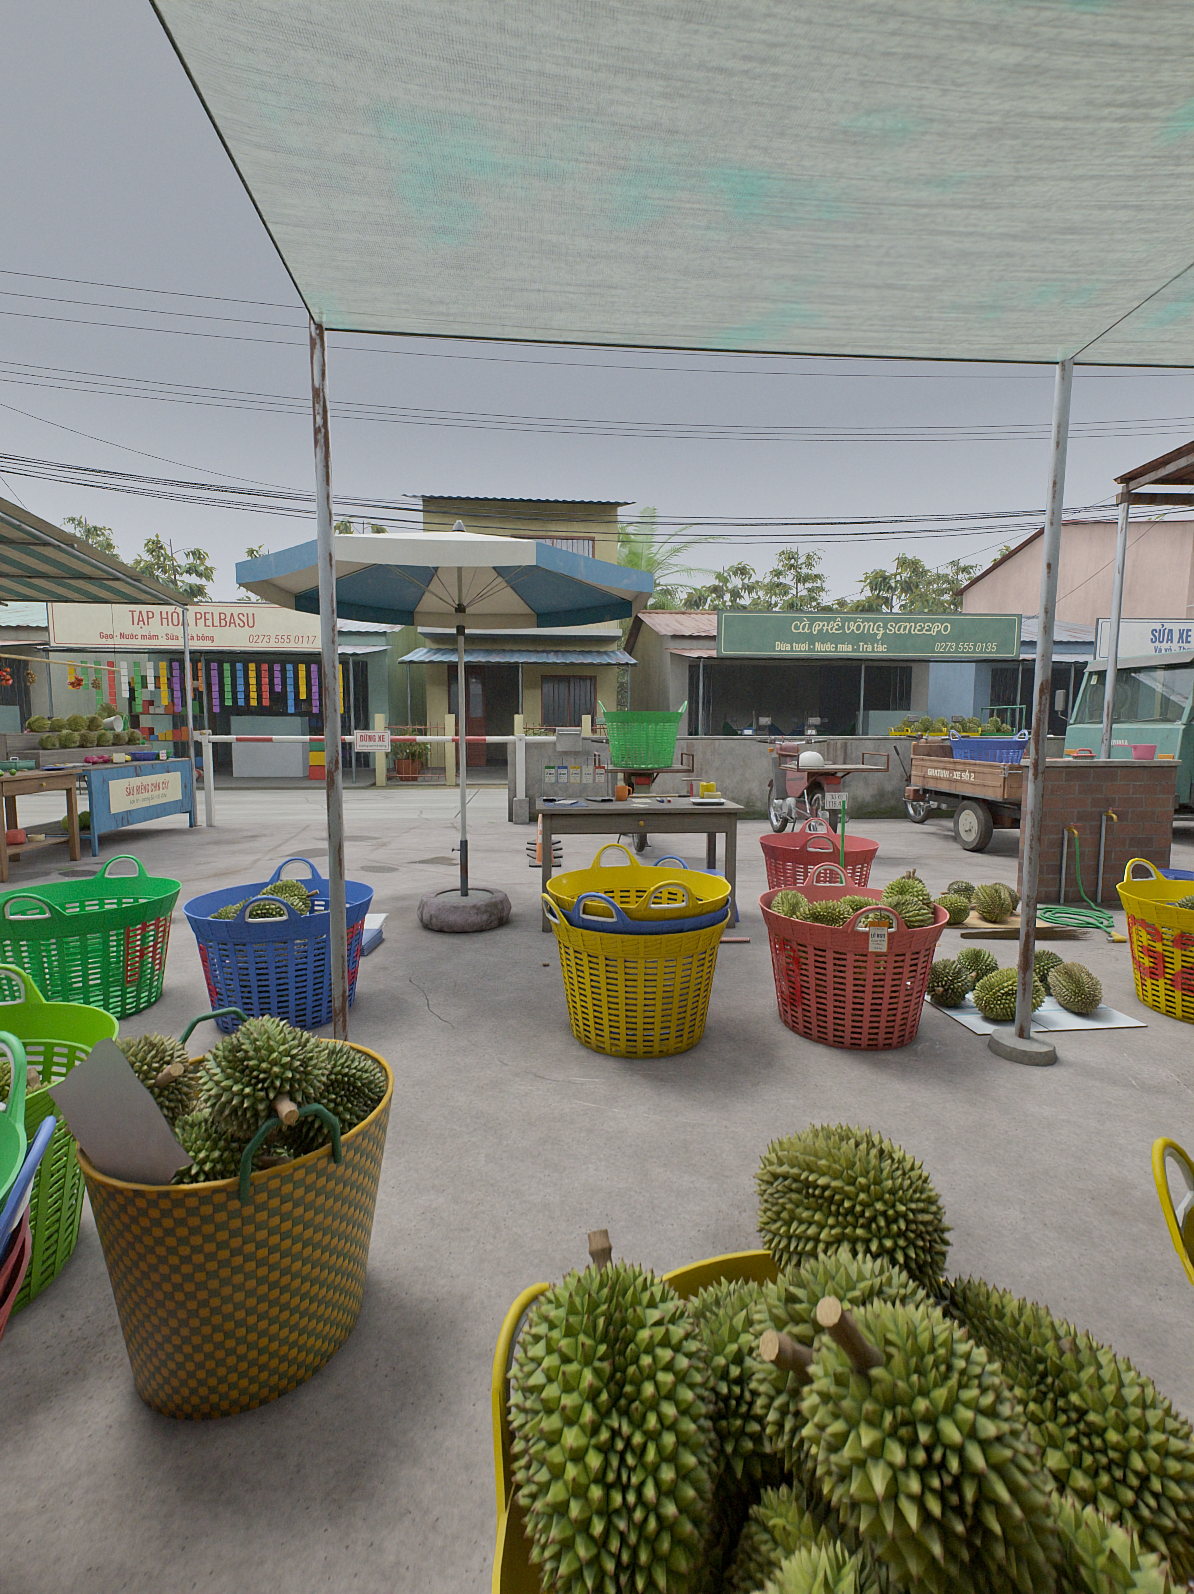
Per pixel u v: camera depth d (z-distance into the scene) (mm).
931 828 8293
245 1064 1196
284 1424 1256
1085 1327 1465
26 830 6560
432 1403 1291
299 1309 1289
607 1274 734
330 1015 2878
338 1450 1212
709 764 8857
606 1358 661
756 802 8953
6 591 7683
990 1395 520
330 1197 1289
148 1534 1098
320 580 2278
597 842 7225
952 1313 817
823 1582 518
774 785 7514
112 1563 1063
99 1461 1202
